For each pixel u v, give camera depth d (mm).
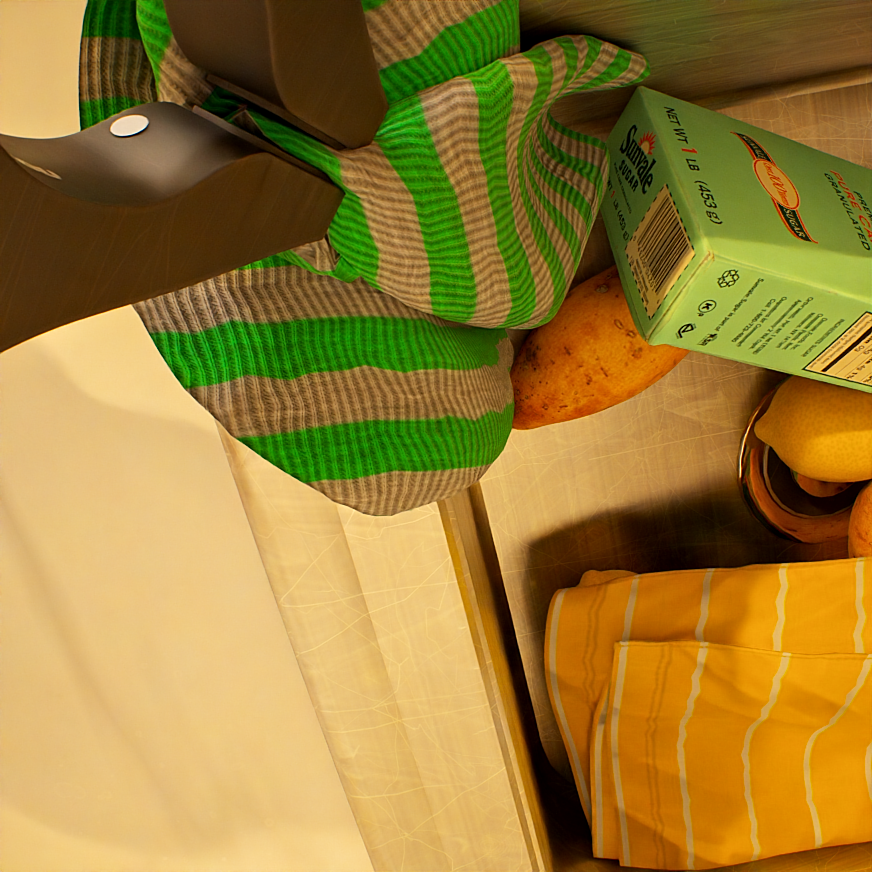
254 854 174
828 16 200
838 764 337
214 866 174
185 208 89
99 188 83
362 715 162
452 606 159
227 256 100
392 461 134
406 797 170
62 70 125
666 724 327
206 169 90
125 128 95
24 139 89
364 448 132
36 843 168
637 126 247
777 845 337
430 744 168
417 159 116
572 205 192
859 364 246
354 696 160
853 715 298
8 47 122
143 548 150
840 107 310
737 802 337
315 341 132
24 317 78
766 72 273
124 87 113
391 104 118
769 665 285
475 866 179
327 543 151
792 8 185
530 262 152
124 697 159
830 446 301
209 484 148
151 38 102
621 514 351
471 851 178
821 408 301
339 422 131
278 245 107
